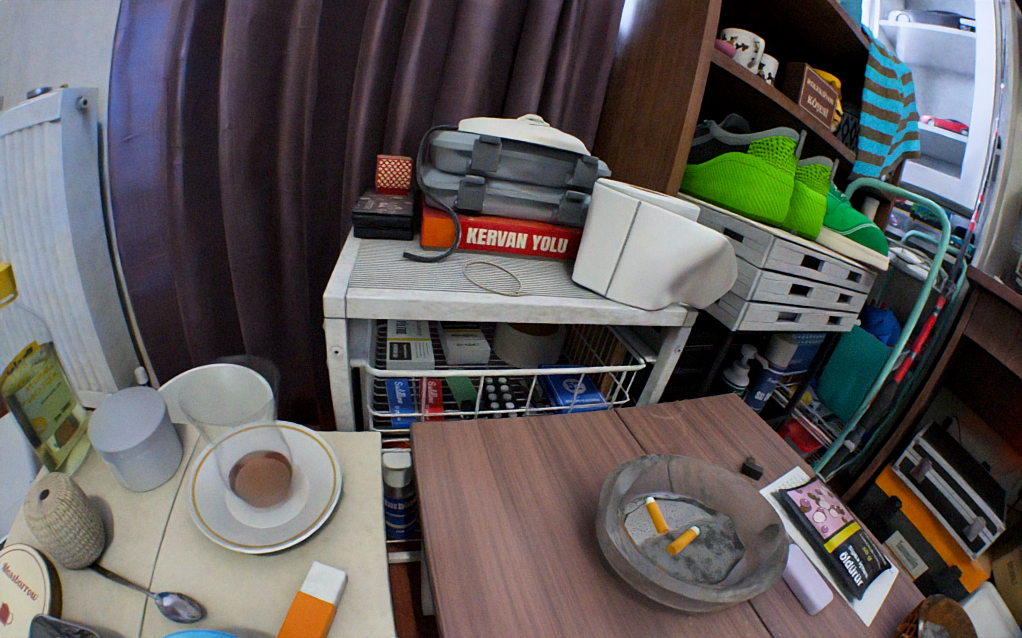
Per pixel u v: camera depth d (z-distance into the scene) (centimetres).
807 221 38.9
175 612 10.8
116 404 16.7
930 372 65.4
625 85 48.6
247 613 13.1
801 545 21.0
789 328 39.0
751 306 34.2
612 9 46.4
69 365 37.4
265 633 12.6
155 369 50.3
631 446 30.6
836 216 42.0
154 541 13.8
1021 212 33.9
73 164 27.0
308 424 74.2
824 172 36.1
